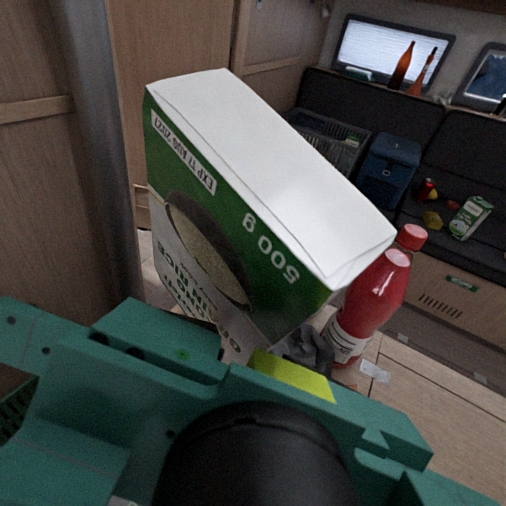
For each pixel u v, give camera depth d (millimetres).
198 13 1086
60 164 734
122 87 1293
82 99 630
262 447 69
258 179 109
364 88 1717
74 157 758
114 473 81
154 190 164
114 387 85
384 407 129
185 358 98
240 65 1197
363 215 113
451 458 455
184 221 151
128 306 115
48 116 665
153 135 132
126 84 1282
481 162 1620
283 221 102
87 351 83
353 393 129
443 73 1723
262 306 131
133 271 998
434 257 1457
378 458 95
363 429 87
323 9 1495
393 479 90
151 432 87
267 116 129
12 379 904
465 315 1552
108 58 608
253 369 93
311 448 74
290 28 1456
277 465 65
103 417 86
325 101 1838
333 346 503
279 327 129
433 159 1720
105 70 611
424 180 1615
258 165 112
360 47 1830
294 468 66
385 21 1702
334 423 87
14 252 732
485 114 1669
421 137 1695
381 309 416
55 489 73
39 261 802
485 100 1702
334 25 1850
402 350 583
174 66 1207
